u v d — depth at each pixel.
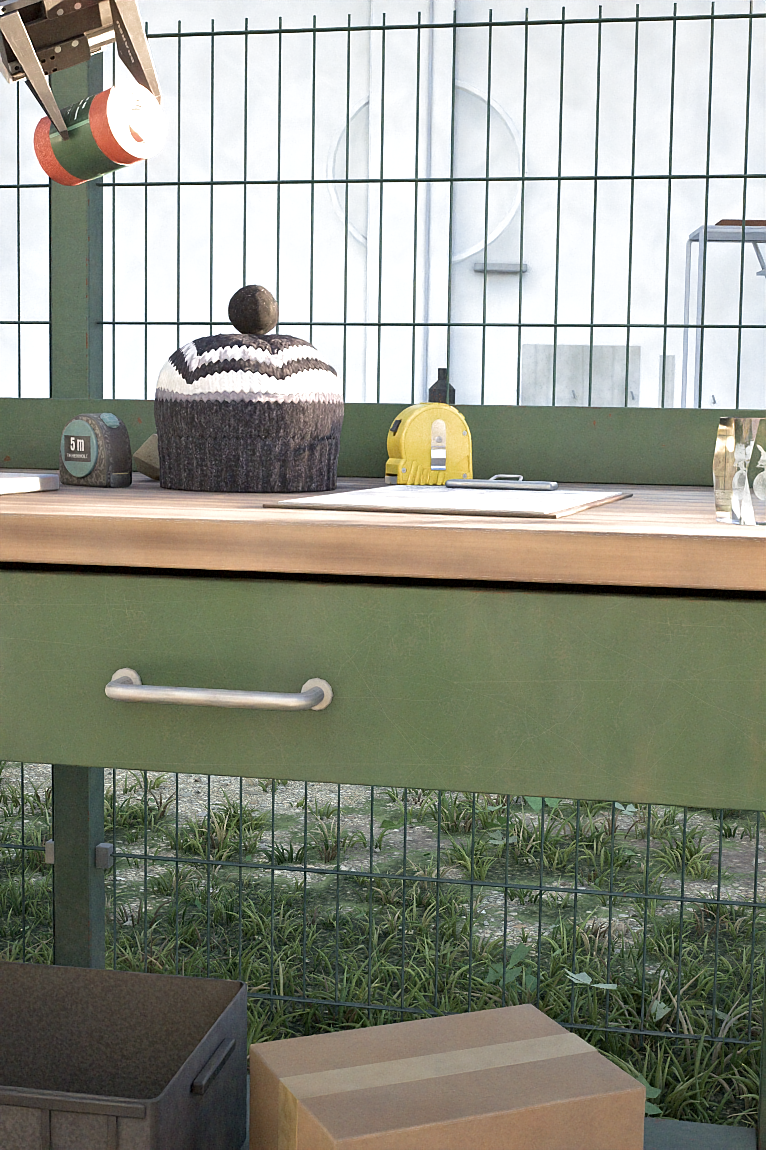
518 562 1.086
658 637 1.085
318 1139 1.375
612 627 1.091
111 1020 1.708
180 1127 1.454
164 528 1.137
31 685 1.186
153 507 1.242
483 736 1.117
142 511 1.197
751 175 2.193
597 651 1.095
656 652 1.086
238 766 1.157
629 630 1.089
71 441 1.517
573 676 1.100
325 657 1.136
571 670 1.100
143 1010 1.700
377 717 1.132
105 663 1.172
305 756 1.146
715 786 1.086
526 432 1.723
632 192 2.233
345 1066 1.492
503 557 1.088
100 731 1.178
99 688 1.174
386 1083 1.455
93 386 2.417
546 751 1.109
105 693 1.174
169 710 1.165
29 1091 1.407
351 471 1.768
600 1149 1.446
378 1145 1.358
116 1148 1.395
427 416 1.624
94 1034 1.713
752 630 1.071
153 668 1.164
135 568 1.749
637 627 1.087
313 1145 1.387
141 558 1.143
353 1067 1.489
